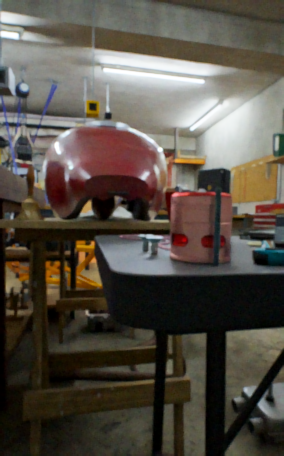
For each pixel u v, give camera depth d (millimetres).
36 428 832
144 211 894
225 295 233
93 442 991
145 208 860
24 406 814
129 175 756
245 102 5142
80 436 1017
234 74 4153
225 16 2925
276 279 241
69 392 841
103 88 4704
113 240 538
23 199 1291
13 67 4078
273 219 3580
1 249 1114
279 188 4216
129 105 5406
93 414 1132
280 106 4223
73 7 2635
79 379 1376
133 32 2754
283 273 243
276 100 4312
